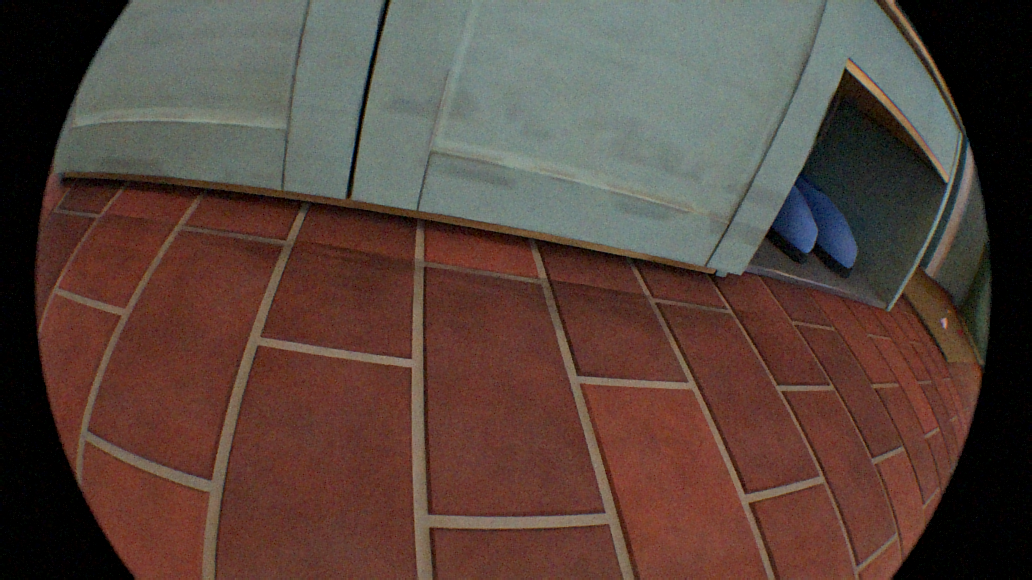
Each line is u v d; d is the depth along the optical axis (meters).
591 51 0.318
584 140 0.365
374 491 0.206
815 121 0.360
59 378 0.153
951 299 1.168
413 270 0.350
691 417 0.309
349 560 0.173
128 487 0.143
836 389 0.397
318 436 0.219
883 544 0.233
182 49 0.253
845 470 0.301
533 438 0.261
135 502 0.140
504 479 0.234
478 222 0.415
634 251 0.434
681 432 0.295
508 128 0.351
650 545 0.220
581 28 0.306
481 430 0.255
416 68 0.302
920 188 0.563
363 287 0.317
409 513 0.202
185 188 0.340
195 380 0.213
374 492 0.205
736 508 0.252
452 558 0.190
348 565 0.171
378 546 0.183
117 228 0.271
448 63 0.304
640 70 0.331
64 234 0.234
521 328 0.333
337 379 0.251
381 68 0.298
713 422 0.314
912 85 0.369
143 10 0.208
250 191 0.359
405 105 0.319
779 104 0.355
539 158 0.370
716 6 0.297
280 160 0.327
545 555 0.203
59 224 0.237
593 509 0.232
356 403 0.243
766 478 0.278
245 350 0.245
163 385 0.200
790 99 0.346
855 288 0.626
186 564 0.132
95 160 0.272
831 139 0.804
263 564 0.154
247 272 0.291
